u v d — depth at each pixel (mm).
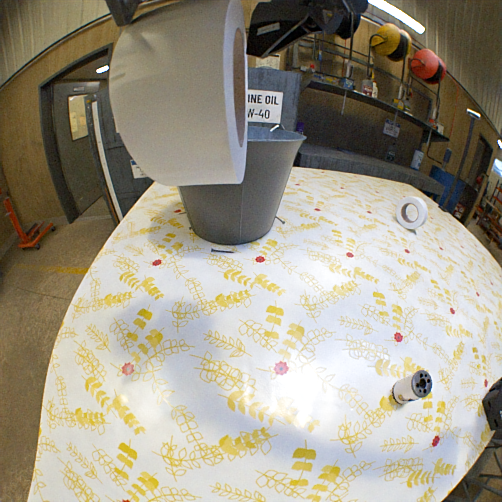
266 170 308
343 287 350
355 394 196
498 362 139
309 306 314
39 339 741
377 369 221
